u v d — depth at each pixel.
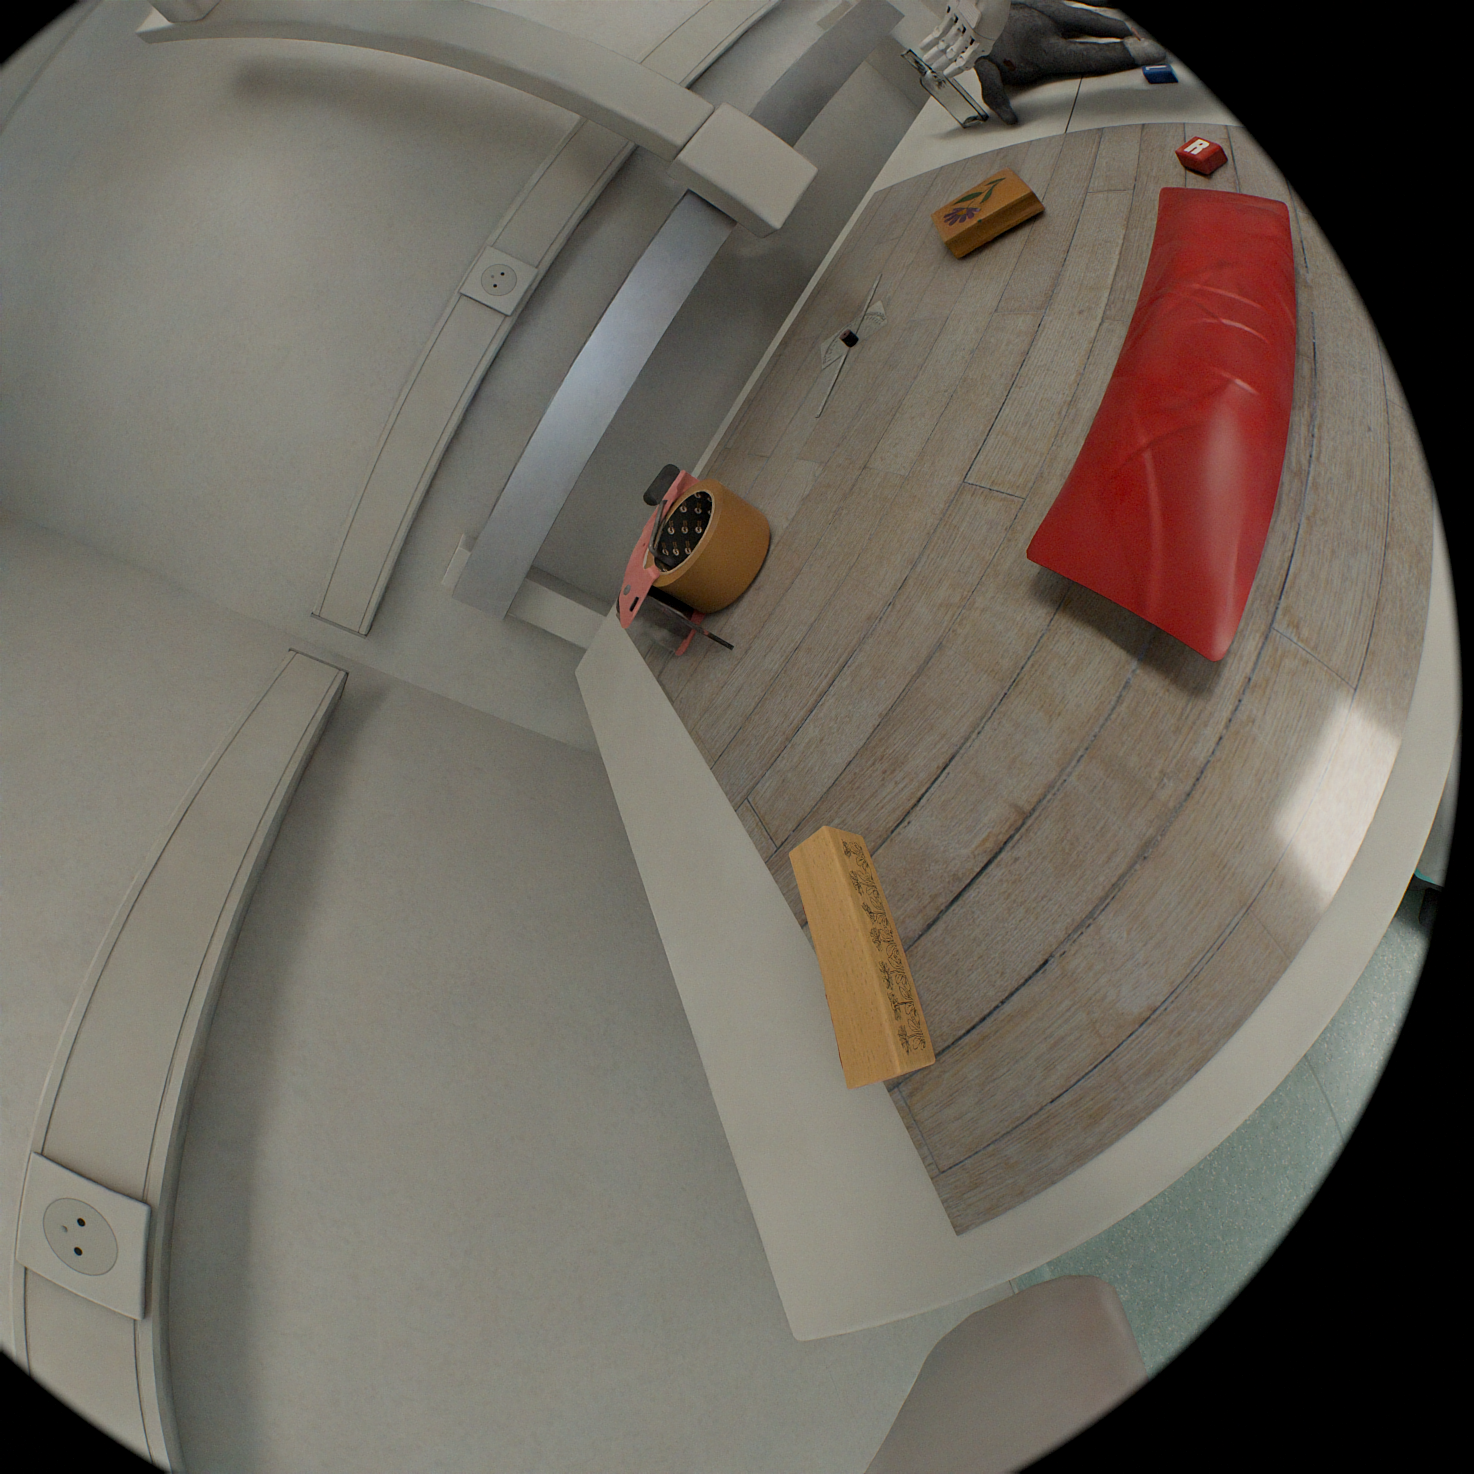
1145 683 0.117
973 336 0.224
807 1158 0.163
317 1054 0.322
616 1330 0.204
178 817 0.372
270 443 0.646
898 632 0.241
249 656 0.693
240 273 0.490
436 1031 0.402
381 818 0.594
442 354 0.603
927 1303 0.075
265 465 0.661
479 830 0.676
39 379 0.436
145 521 0.644
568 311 0.637
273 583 0.758
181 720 0.514
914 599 0.236
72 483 0.561
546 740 0.990
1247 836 0.066
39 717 0.363
